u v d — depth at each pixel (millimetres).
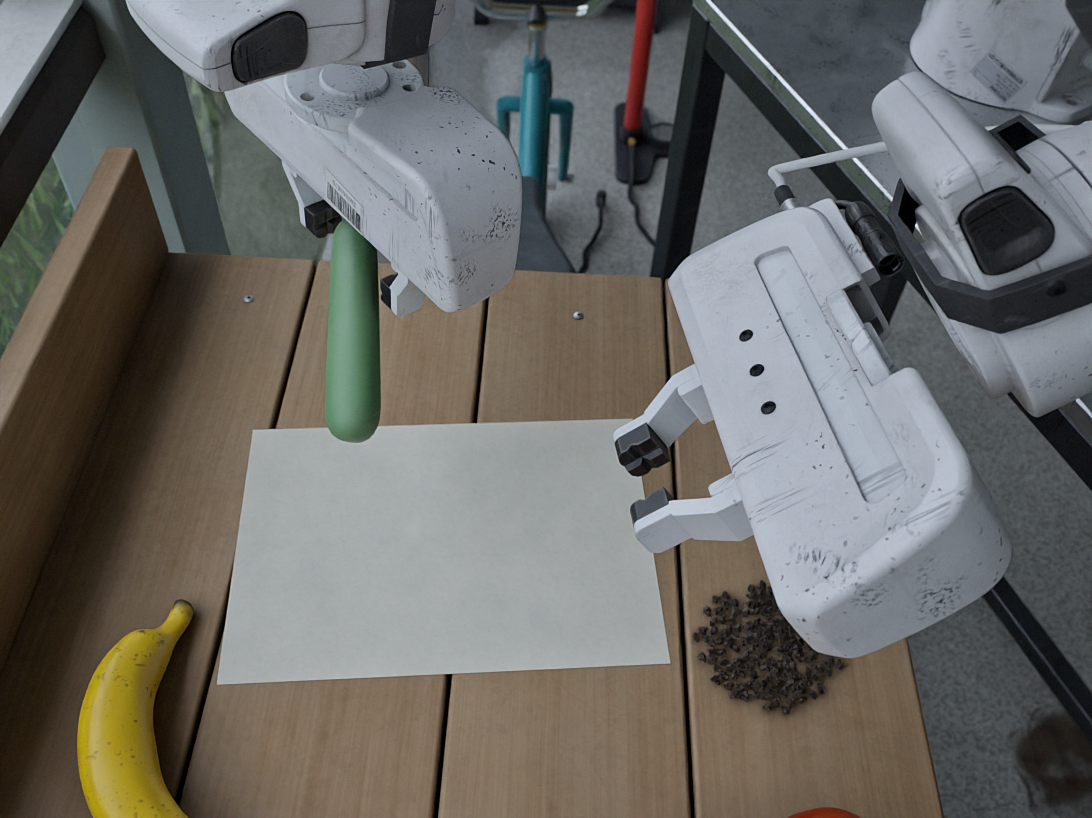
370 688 534
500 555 587
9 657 537
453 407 655
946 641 1508
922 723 533
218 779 501
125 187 654
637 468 433
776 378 389
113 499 602
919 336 1903
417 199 424
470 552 588
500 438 641
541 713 529
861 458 348
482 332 701
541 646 552
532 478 622
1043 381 343
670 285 461
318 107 452
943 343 1894
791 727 529
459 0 2597
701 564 589
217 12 380
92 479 610
